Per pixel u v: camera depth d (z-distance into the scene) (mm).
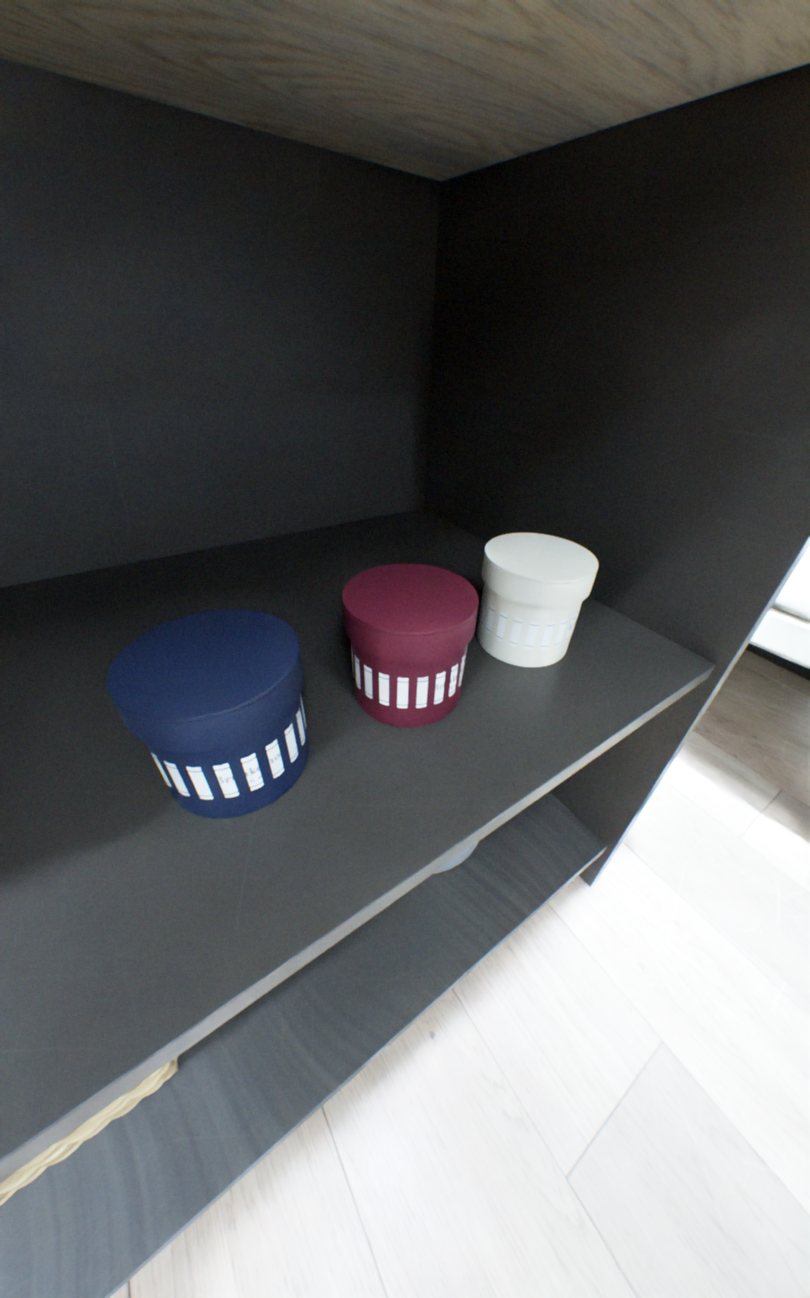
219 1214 421
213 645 250
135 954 205
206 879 234
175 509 523
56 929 212
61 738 306
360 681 326
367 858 248
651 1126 483
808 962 621
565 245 412
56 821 256
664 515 414
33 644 389
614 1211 434
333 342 529
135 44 285
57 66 316
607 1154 465
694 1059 530
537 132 371
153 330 430
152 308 422
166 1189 360
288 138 415
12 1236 339
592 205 382
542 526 541
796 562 348
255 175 415
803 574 599
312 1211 425
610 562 478
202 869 238
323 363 535
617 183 361
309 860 245
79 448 444
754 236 304
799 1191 451
